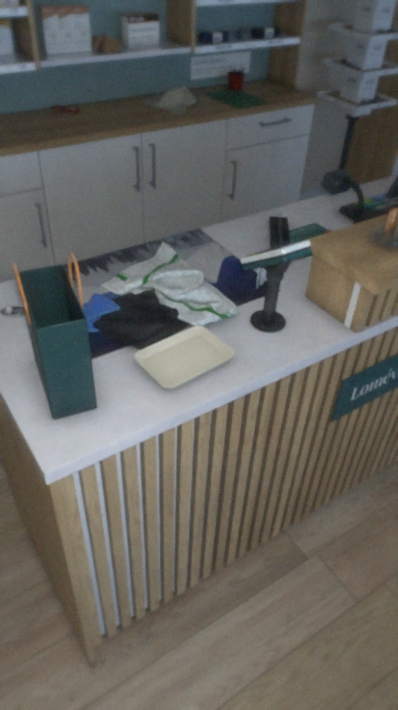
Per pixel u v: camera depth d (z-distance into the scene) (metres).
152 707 1.521
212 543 1.583
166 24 2.755
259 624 1.707
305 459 1.615
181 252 1.619
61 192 2.506
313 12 3.221
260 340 1.318
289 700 1.550
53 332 0.962
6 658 1.601
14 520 1.947
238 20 2.967
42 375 1.072
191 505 1.416
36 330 0.947
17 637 1.646
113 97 2.821
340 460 1.773
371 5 2.954
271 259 1.213
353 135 3.960
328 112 3.731
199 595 1.769
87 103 2.746
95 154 2.494
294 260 1.614
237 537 1.659
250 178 3.095
